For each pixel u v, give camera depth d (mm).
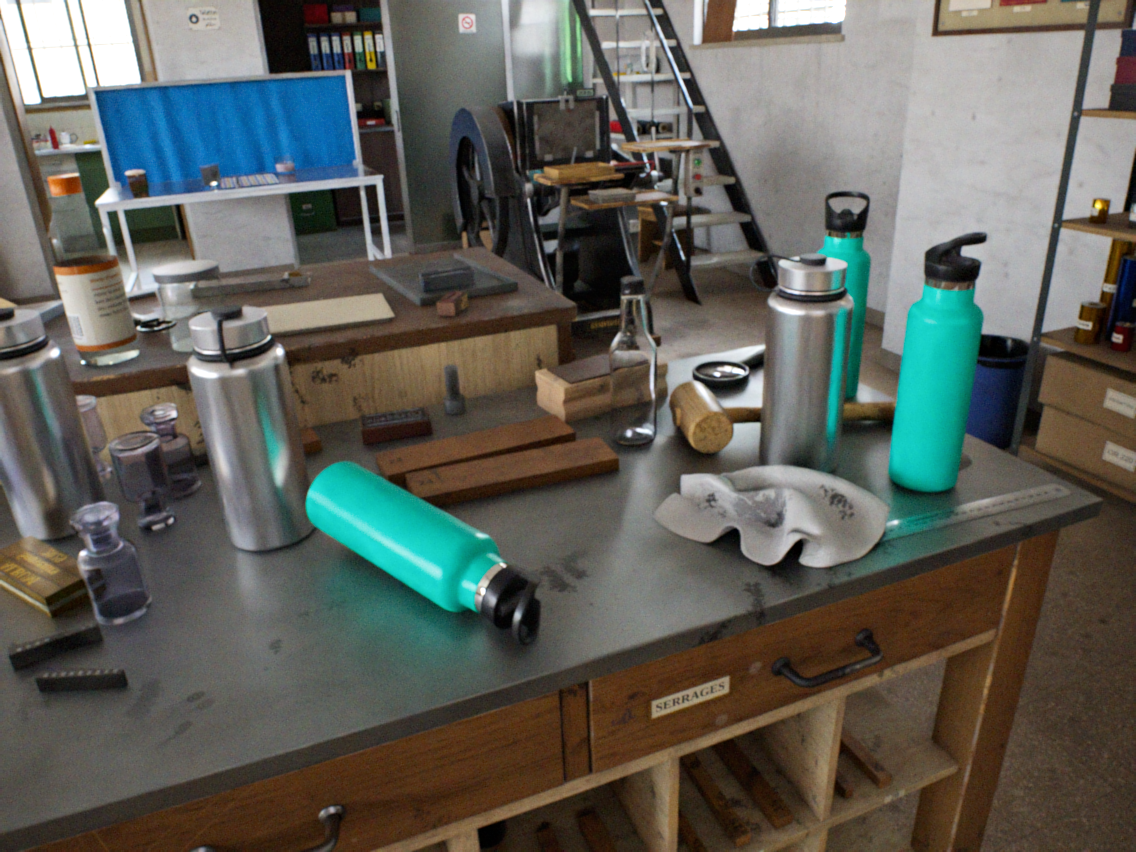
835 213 1039
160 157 5250
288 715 612
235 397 757
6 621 732
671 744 771
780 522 817
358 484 770
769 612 717
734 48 5048
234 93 5274
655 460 980
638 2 6043
